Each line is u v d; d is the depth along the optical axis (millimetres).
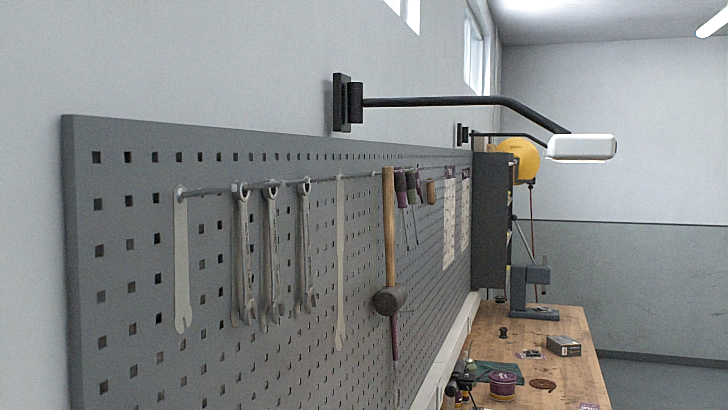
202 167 626
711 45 4989
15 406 427
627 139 5226
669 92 5105
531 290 5555
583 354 2816
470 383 1713
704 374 5019
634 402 4443
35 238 440
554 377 2522
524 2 3907
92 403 478
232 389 701
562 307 3691
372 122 1316
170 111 597
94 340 479
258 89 781
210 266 646
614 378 4922
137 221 527
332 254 1032
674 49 5070
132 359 525
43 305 449
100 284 484
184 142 593
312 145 928
